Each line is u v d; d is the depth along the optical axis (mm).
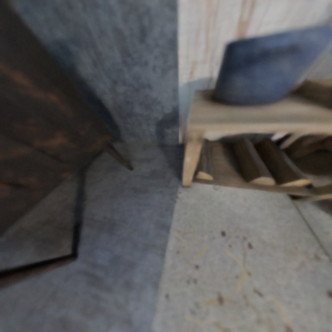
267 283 295
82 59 404
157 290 300
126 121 647
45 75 224
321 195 362
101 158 787
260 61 172
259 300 276
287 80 189
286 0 264
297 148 574
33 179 231
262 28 305
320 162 589
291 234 369
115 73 427
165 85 435
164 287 306
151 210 469
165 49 342
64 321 276
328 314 253
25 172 218
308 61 168
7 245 417
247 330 247
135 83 448
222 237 380
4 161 191
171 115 557
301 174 356
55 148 261
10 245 416
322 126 155
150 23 301
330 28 137
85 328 265
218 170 493
